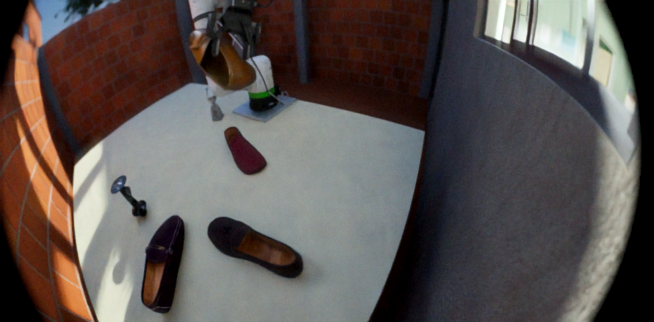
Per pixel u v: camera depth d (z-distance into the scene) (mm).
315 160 671
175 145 782
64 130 1007
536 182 194
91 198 503
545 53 200
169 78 2416
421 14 2022
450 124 988
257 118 887
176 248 375
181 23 1993
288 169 642
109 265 312
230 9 353
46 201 298
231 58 390
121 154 755
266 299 337
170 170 653
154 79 2184
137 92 1993
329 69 3243
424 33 2170
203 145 769
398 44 2453
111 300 229
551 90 165
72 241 406
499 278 200
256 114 910
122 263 335
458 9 961
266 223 489
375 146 714
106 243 367
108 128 1688
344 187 575
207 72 413
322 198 548
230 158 696
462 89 831
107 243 368
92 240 354
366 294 339
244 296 338
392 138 748
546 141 181
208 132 846
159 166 672
